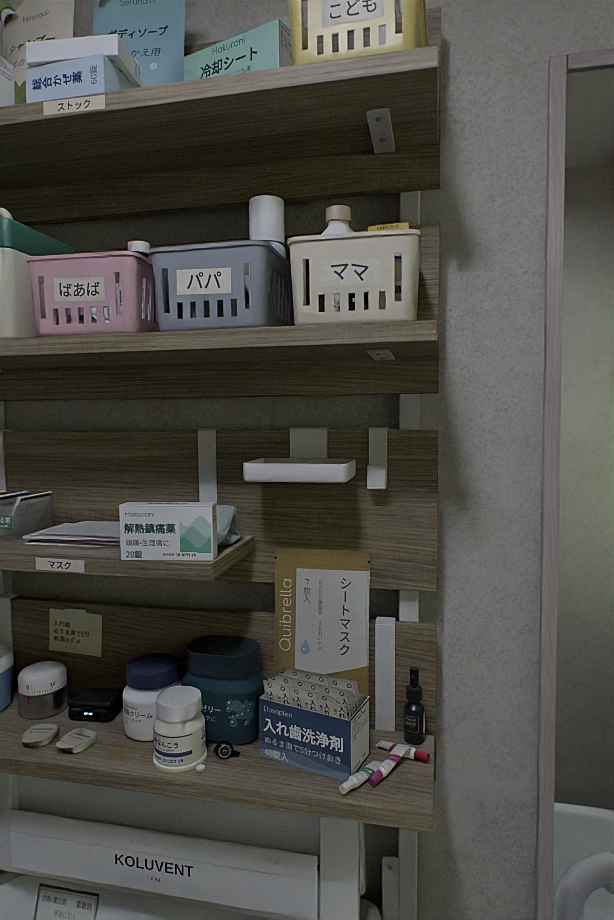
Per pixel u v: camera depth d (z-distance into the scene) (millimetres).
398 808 604
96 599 887
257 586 830
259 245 602
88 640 842
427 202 747
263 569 779
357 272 583
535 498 743
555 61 692
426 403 764
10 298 673
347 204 768
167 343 621
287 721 679
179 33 714
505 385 741
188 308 625
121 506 642
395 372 725
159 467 801
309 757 668
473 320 744
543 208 718
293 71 572
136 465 808
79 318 697
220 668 720
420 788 636
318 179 729
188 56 687
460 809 790
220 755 689
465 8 722
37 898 898
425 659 741
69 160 729
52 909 807
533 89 712
